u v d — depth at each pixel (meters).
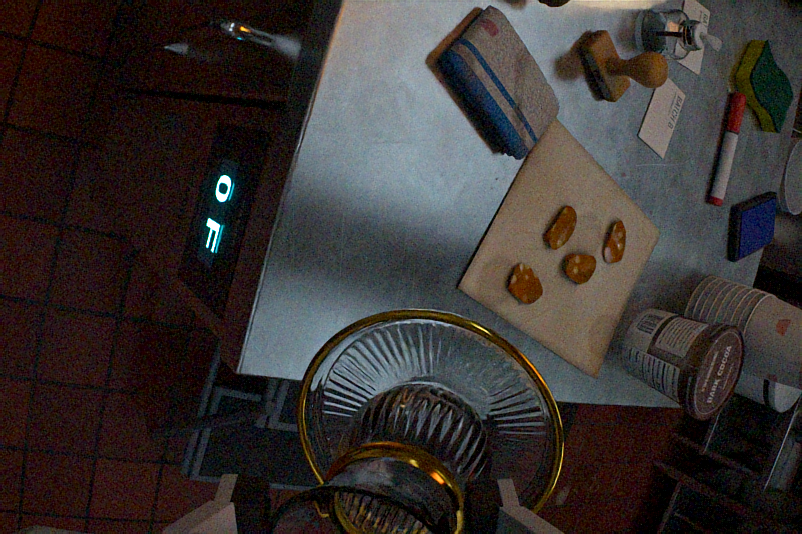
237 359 0.481
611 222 0.660
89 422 1.335
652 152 0.674
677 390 0.659
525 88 0.532
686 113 0.693
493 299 0.595
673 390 0.665
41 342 1.242
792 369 0.667
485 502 0.200
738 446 2.672
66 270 1.239
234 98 0.610
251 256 0.489
